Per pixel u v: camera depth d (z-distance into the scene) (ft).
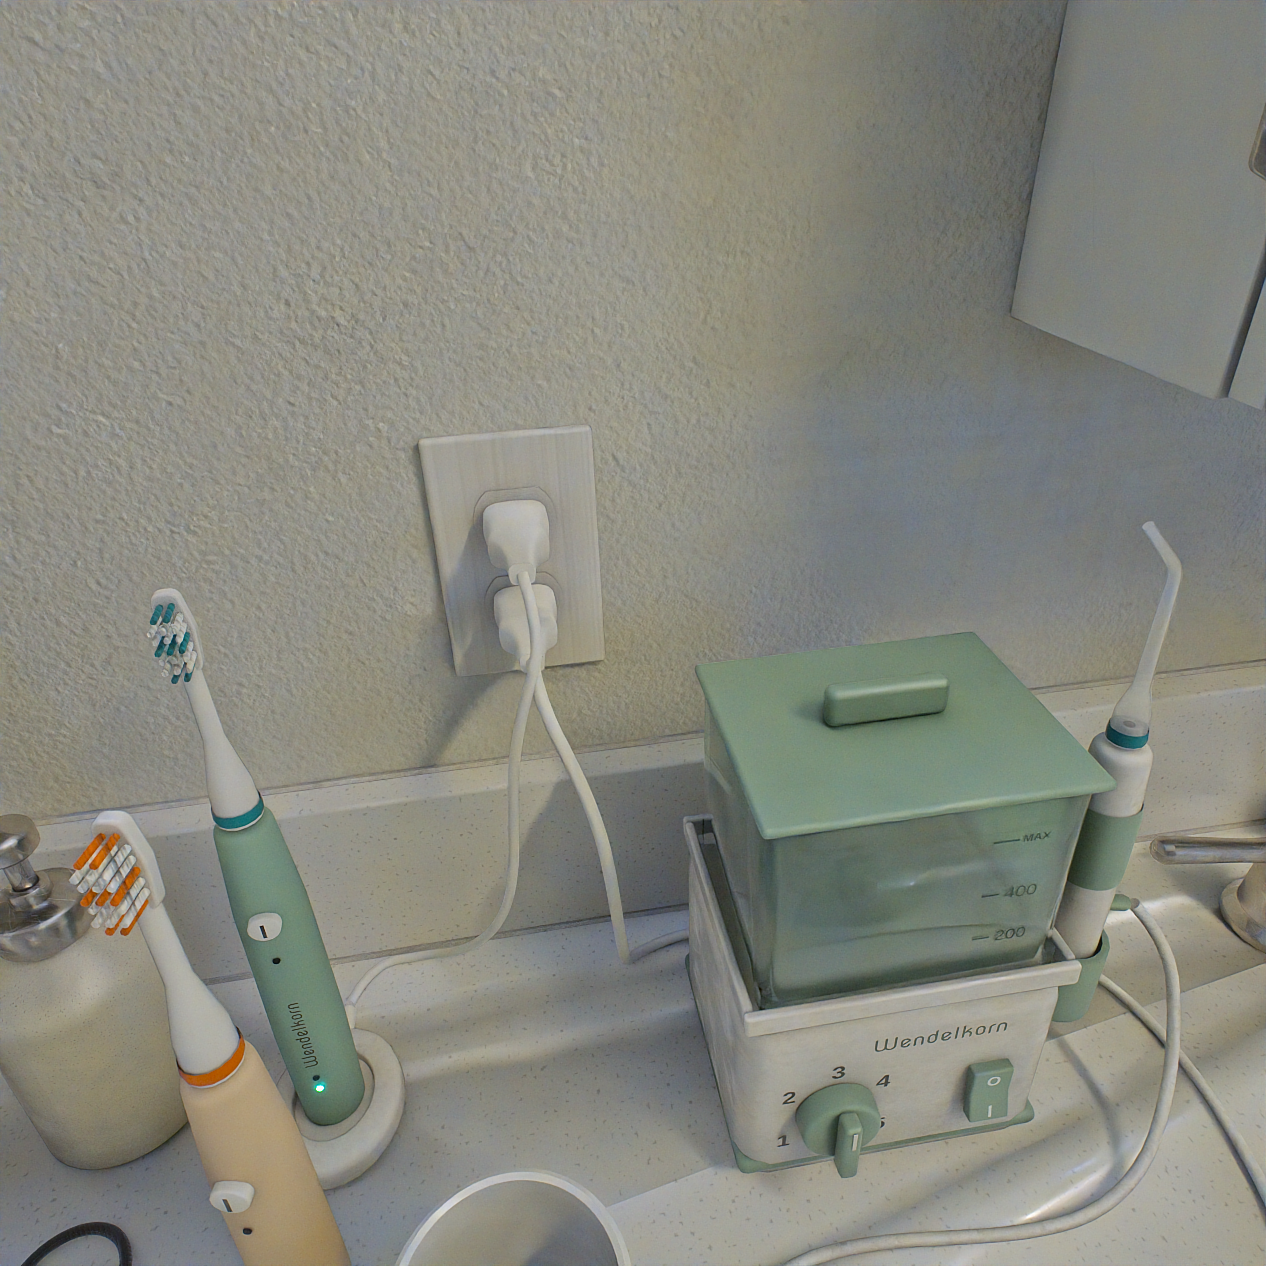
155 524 1.201
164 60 0.959
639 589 1.367
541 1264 1.011
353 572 1.280
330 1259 0.968
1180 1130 1.271
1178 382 0.952
